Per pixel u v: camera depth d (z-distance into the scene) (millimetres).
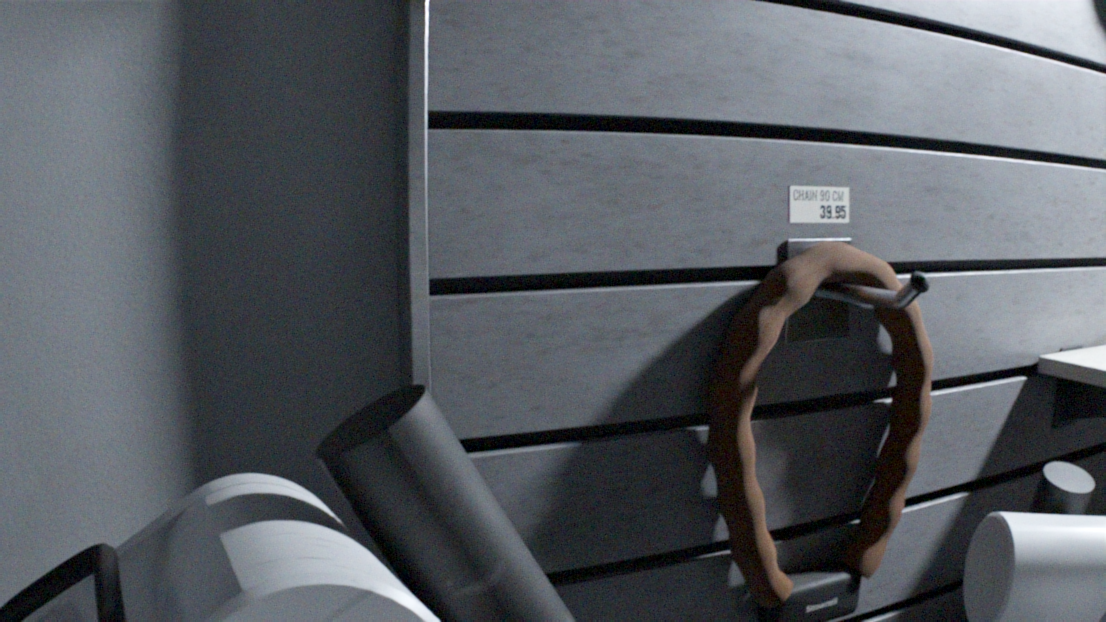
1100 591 382
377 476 217
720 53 594
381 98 546
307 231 539
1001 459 761
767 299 598
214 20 499
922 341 652
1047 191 746
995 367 741
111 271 494
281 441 547
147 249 501
